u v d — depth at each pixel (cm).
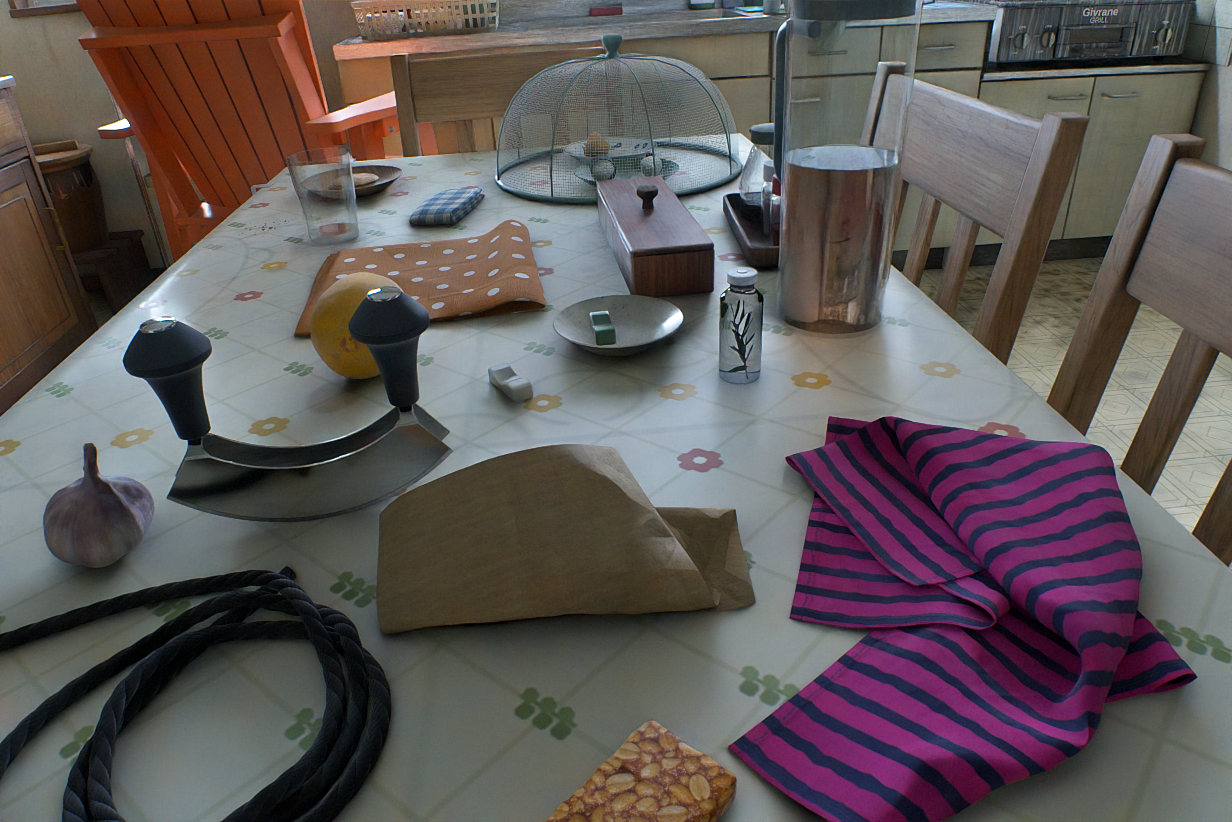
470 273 79.3
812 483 45.8
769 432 52.3
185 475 43.3
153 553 44.6
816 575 40.2
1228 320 51.9
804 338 64.2
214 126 165.5
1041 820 28.4
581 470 39.6
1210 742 30.7
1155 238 58.9
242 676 36.5
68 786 30.8
